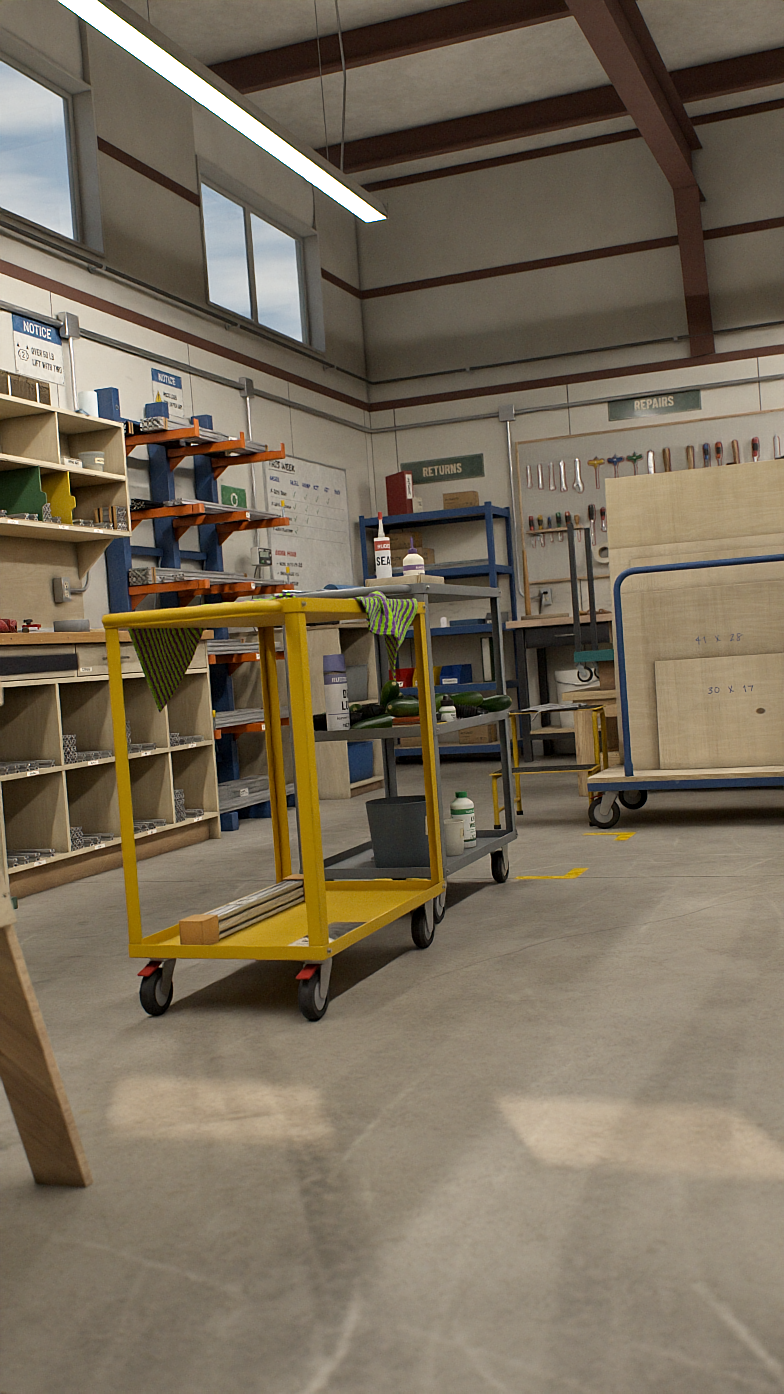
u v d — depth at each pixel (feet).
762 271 28.249
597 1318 4.879
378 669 14.685
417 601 12.067
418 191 30.786
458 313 30.603
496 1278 5.245
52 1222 6.097
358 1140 6.859
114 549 20.752
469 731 29.854
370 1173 6.407
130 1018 9.629
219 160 25.327
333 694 12.595
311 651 23.882
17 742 16.250
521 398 30.176
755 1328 4.729
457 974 10.245
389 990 9.903
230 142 25.746
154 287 22.237
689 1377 4.447
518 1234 5.625
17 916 14.193
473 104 26.919
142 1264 5.595
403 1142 6.785
